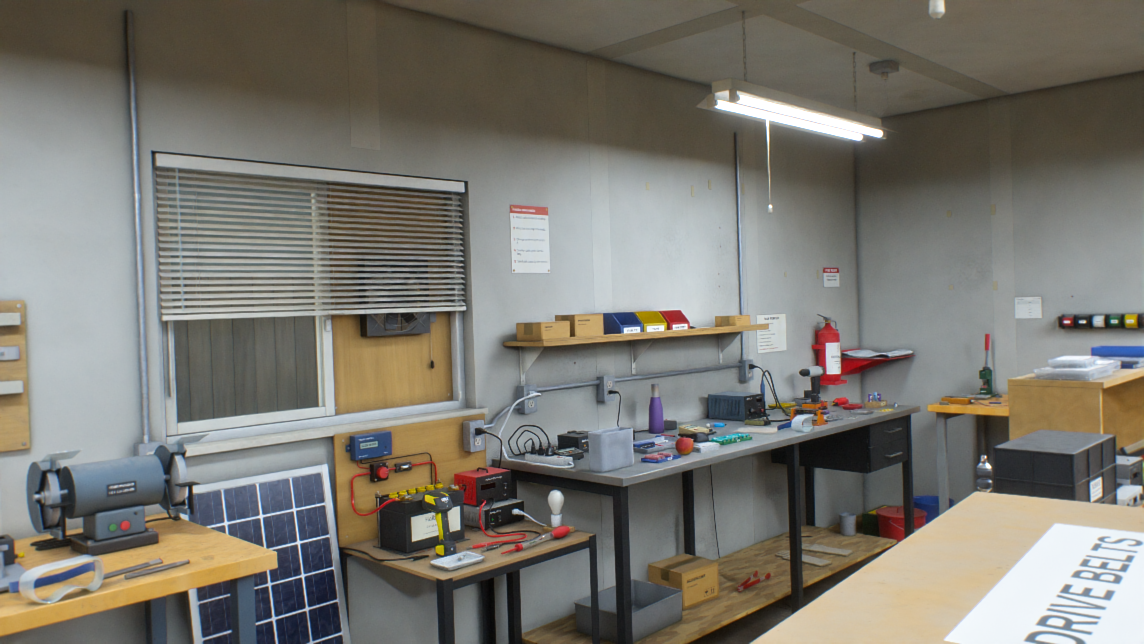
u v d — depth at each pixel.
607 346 4.077
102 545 2.206
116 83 2.593
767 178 5.051
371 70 3.206
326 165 3.073
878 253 5.696
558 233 3.865
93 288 2.541
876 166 5.687
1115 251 4.766
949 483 5.426
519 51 3.718
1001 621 0.204
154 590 1.975
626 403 4.165
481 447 3.436
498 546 2.966
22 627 1.793
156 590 1.978
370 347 3.302
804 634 0.201
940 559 0.254
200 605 2.653
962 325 5.341
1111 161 4.766
